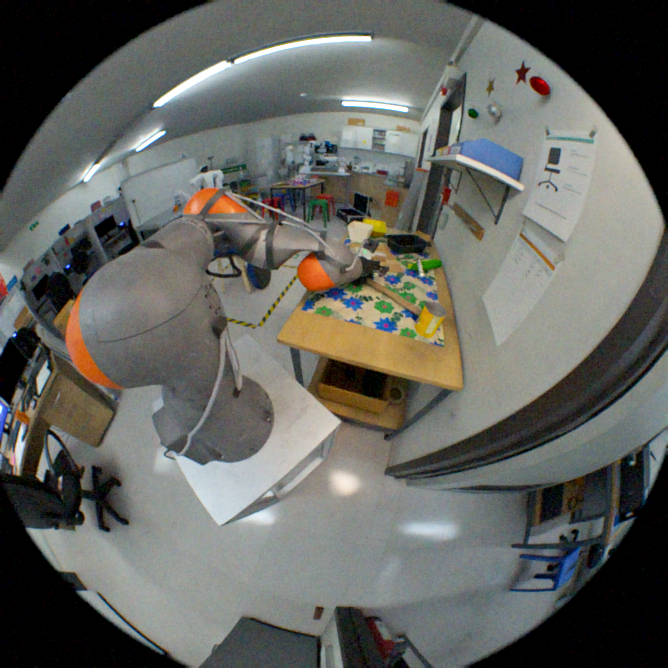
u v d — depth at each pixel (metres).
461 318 0.695
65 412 0.534
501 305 0.429
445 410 0.633
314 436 0.454
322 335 0.638
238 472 0.383
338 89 1.505
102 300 0.111
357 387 1.119
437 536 0.717
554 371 0.209
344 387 1.118
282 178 4.666
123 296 0.121
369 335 0.645
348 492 0.951
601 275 0.101
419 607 0.360
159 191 2.042
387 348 0.614
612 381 0.083
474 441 0.386
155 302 0.141
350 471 1.034
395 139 2.965
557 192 0.161
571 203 0.131
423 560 0.619
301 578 0.580
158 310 0.144
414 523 0.799
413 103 1.601
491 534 0.624
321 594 0.505
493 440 0.317
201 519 0.744
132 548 0.402
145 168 2.747
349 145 3.376
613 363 0.075
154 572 0.343
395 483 0.977
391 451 1.068
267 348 1.581
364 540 0.754
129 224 2.140
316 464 0.944
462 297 0.715
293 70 0.879
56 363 0.510
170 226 0.261
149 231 3.104
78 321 0.102
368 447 1.129
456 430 0.510
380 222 1.279
